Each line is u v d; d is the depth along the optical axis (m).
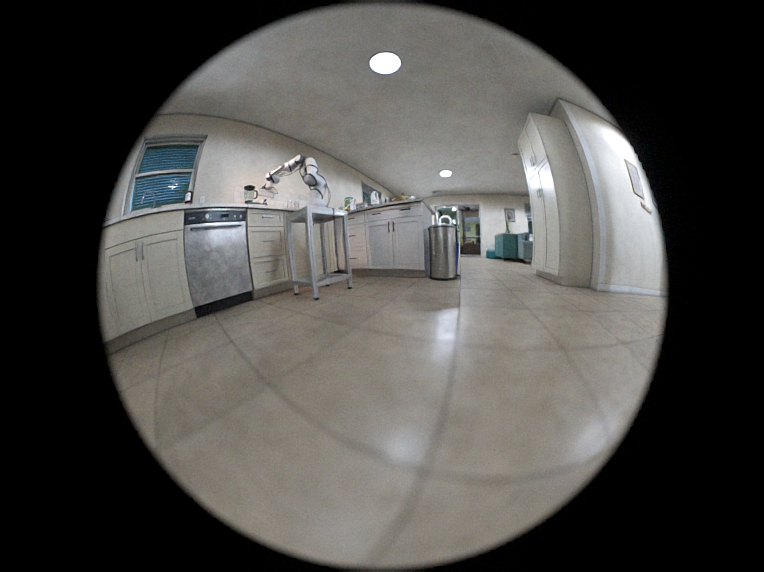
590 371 0.190
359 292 1.399
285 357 0.506
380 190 4.567
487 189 4.327
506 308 0.805
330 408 0.314
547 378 0.272
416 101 1.263
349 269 1.520
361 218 2.041
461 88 0.874
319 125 1.632
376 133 2.042
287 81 0.638
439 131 1.907
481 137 1.826
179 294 0.613
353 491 0.124
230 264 1.029
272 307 1.077
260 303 1.186
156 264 0.407
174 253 0.551
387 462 0.185
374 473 0.162
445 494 0.105
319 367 0.468
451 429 0.238
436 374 0.416
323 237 1.621
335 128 1.784
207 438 0.118
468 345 0.532
